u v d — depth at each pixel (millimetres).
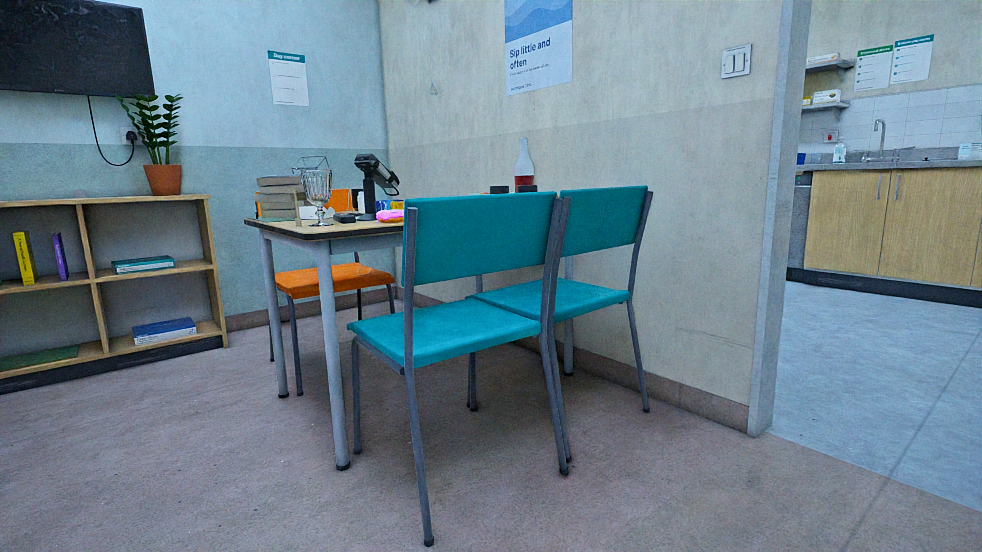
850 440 1529
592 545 1123
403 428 1673
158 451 1568
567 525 1190
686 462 1435
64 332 2327
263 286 2892
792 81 1371
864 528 1155
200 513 1267
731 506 1242
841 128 3742
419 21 2763
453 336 1288
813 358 2197
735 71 1442
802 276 3650
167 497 1336
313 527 1205
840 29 3664
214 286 2496
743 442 1533
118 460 1522
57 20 2126
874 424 1620
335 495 1326
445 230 1093
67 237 2288
